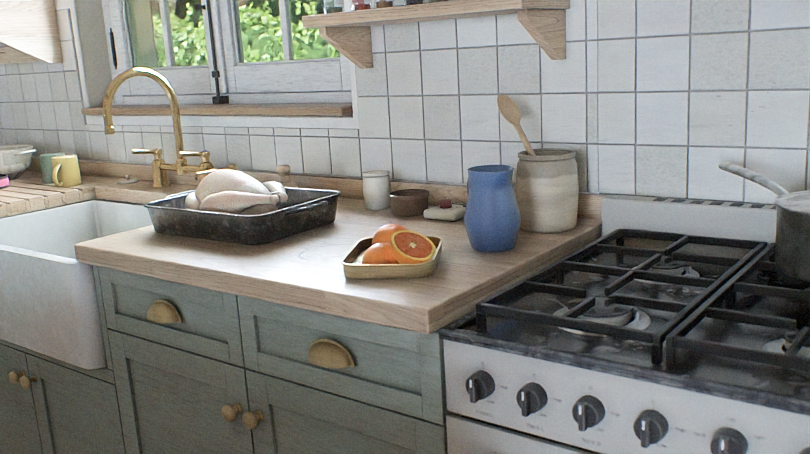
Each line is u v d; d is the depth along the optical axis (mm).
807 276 1148
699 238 1445
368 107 1964
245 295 1382
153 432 1729
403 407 1241
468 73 1768
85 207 2487
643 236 1510
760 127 1420
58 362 1913
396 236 1321
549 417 1075
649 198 1536
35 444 2090
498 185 1395
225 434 1564
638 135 1560
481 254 1416
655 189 1562
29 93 2943
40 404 2022
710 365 990
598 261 1479
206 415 1591
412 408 1229
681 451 968
